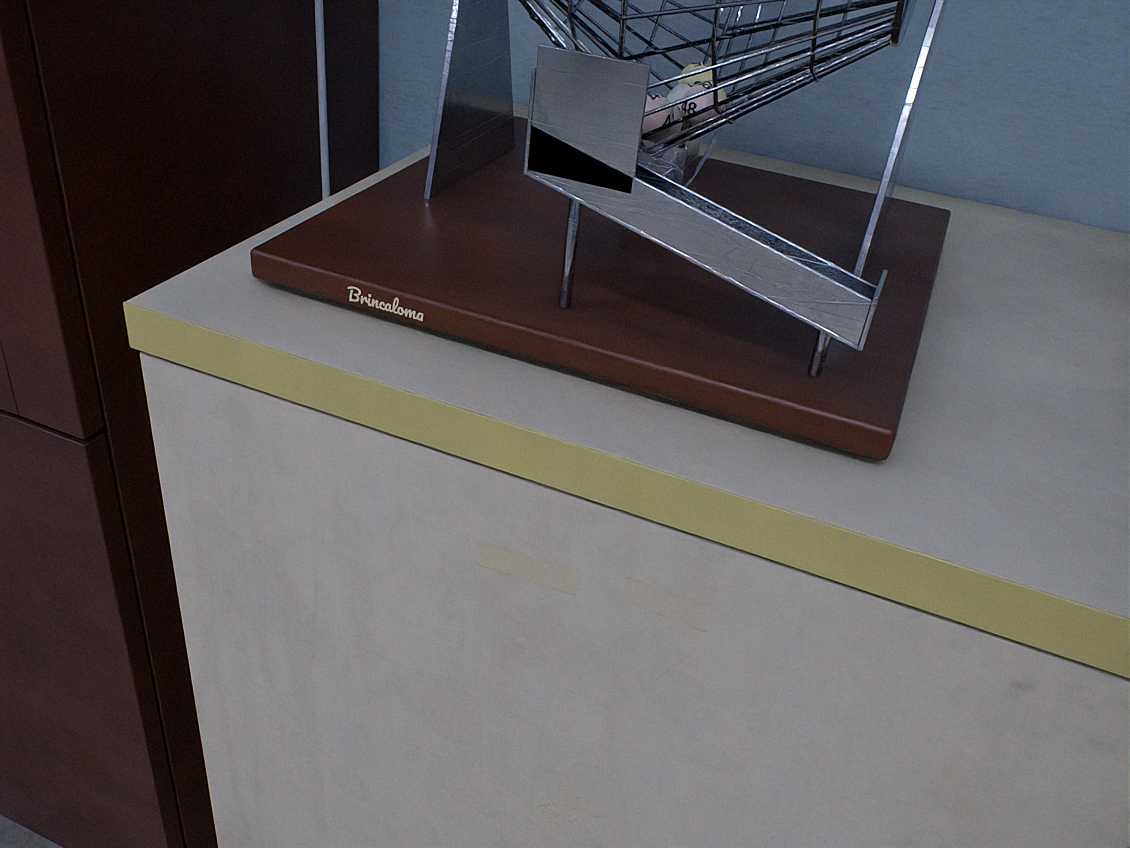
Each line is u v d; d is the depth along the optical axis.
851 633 0.406
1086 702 0.377
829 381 0.432
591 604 0.457
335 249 0.501
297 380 0.458
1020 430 0.454
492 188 0.594
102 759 0.892
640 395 0.449
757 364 0.439
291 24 0.738
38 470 0.707
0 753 0.975
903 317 0.494
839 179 0.736
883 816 0.448
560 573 0.455
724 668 0.443
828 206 0.621
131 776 0.885
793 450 0.423
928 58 0.479
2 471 0.727
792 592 0.407
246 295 0.497
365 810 0.623
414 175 0.601
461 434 0.434
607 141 0.405
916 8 0.681
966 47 0.681
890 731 0.423
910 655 0.399
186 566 0.571
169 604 0.812
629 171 0.408
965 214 0.696
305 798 0.645
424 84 0.858
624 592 0.445
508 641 0.492
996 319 0.553
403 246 0.511
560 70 0.398
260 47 0.714
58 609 0.792
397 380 0.442
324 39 0.781
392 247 0.509
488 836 0.582
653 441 0.419
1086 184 0.692
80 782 0.934
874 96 0.719
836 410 0.412
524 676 0.500
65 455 0.685
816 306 0.404
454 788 0.572
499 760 0.542
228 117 0.704
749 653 0.433
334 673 0.564
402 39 0.846
